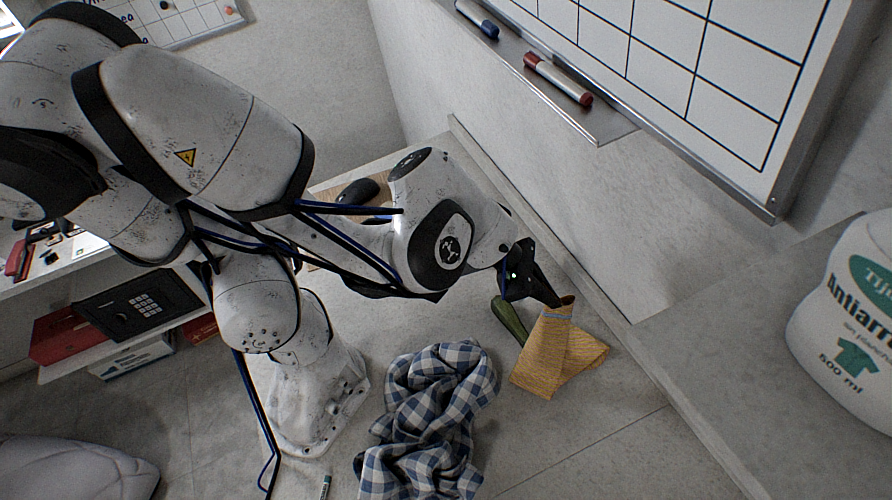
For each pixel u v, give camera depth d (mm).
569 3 641
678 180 608
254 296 645
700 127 517
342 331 1049
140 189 558
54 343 1868
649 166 651
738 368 340
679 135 551
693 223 615
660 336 365
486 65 1024
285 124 482
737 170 494
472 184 645
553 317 813
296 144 485
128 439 1989
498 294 1040
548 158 931
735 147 485
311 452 884
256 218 495
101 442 2002
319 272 1167
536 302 1012
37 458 1644
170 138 420
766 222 481
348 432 905
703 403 330
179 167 436
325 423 901
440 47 1256
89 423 2068
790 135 423
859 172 397
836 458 297
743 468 303
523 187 1118
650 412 836
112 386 2168
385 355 994
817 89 380
